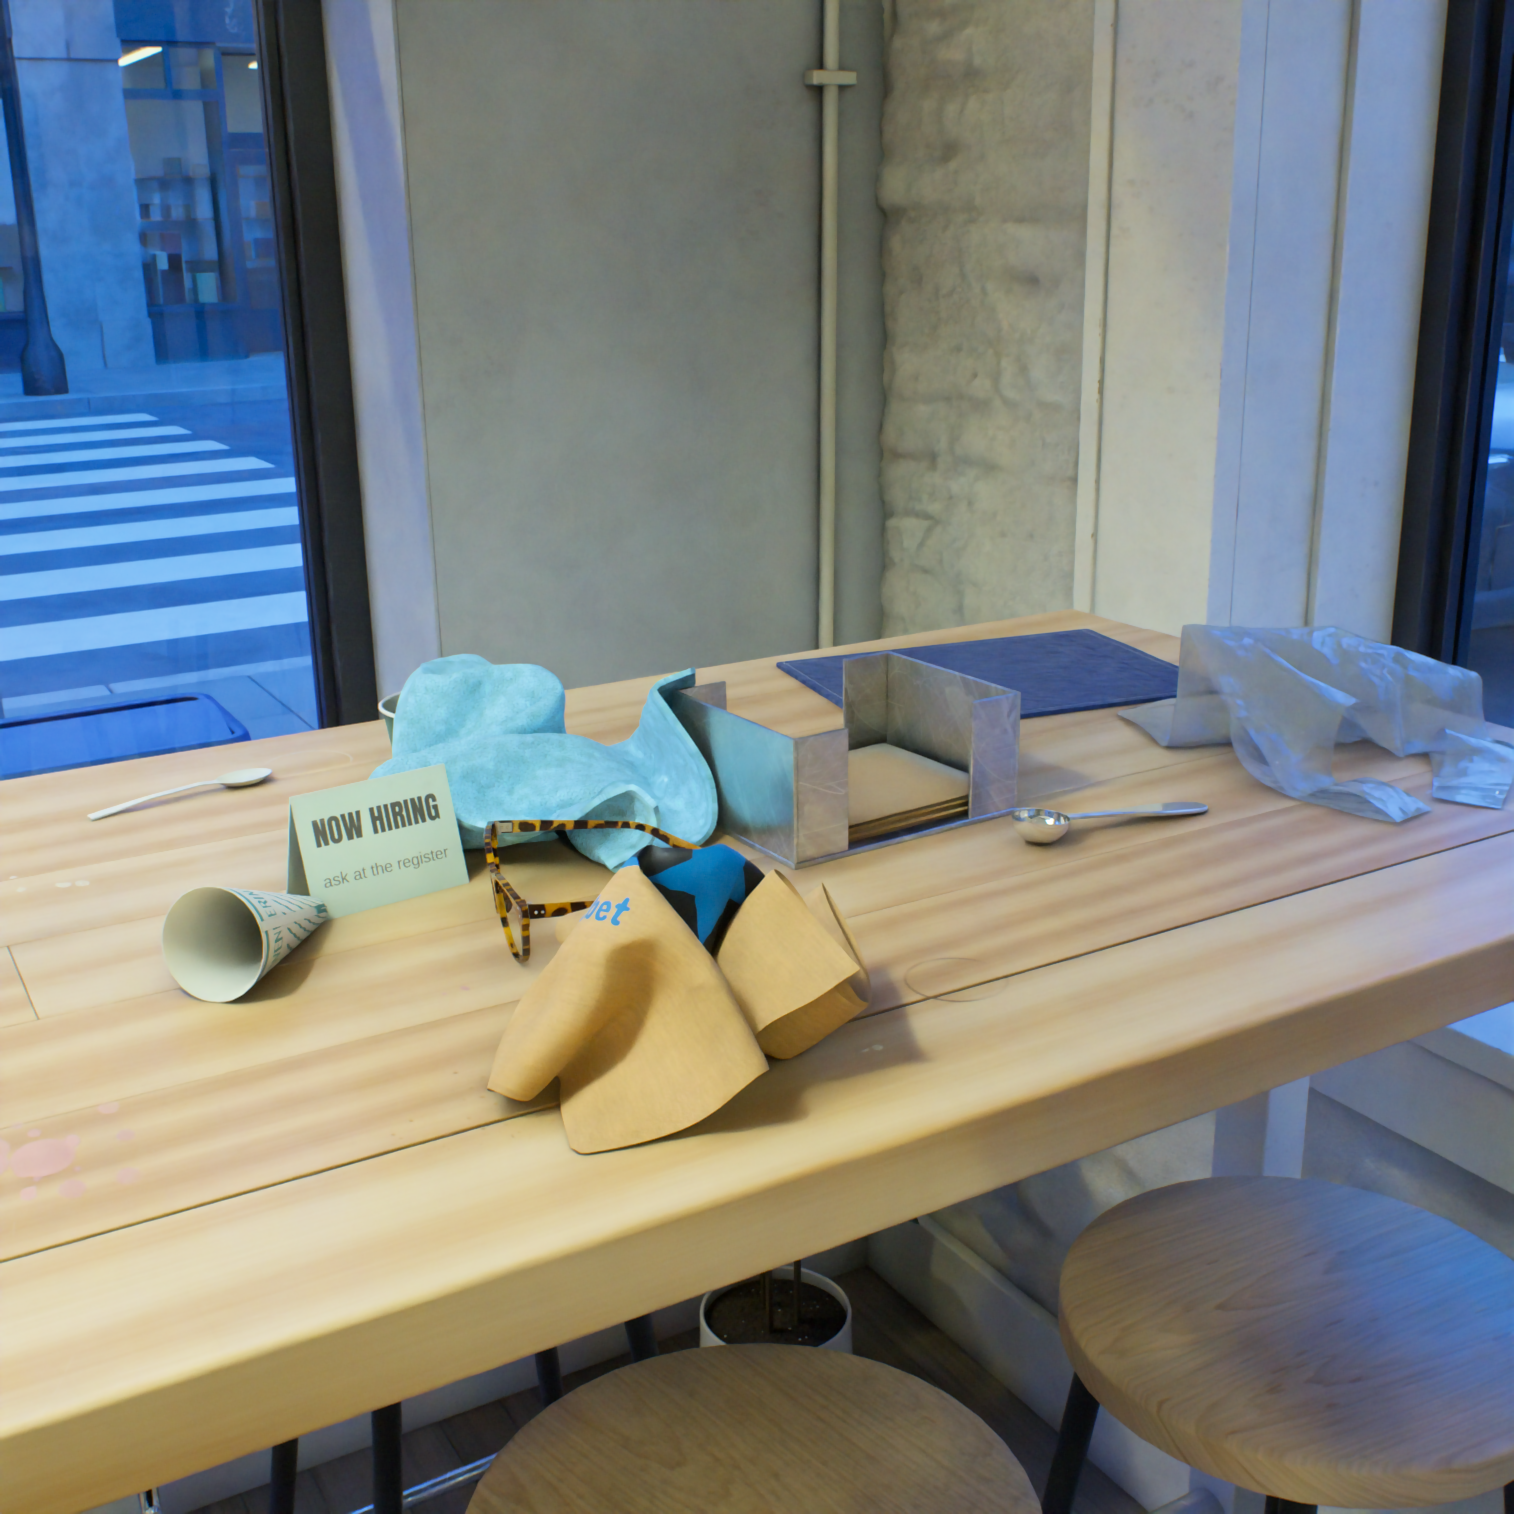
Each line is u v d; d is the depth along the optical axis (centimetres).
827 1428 104.3
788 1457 101.9
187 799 123.0
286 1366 63.6
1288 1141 149.2
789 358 206.9
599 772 116.3
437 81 177.7
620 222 191.7
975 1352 227.7
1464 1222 155.8
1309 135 161.3
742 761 110.7
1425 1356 109.7
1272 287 163.7
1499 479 512.2
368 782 103.3
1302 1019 88.7
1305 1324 113.2
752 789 110.3
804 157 201.2
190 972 92.4
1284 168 160.8
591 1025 78.7
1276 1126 147.9
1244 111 156.6
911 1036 85.9
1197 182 161.5
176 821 118.5
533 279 188.3
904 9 197.9
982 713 113.4
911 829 113.4
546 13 181.7
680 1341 233.2
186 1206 72.1
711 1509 97.9
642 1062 79.2
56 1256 68.6
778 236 202.1
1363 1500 100.6
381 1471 132.1
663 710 114.1
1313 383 169.6
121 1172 74.6
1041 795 120.8
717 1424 104.8
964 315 197.4
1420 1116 156.7
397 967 94.8
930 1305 235.7
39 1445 59.4
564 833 115.0
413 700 120.2
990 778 115.2
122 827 117.5
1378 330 170.6
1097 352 176.3
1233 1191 128.7
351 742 135.8
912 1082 81.3
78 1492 60.6
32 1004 91.2
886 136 204.6
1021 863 108.3
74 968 95.3
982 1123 78.8
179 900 91.2
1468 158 166.5
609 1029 81.1
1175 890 103.6
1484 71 164.7
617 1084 78.8
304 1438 208.7
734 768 111.7
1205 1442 103.4
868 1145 76.0
